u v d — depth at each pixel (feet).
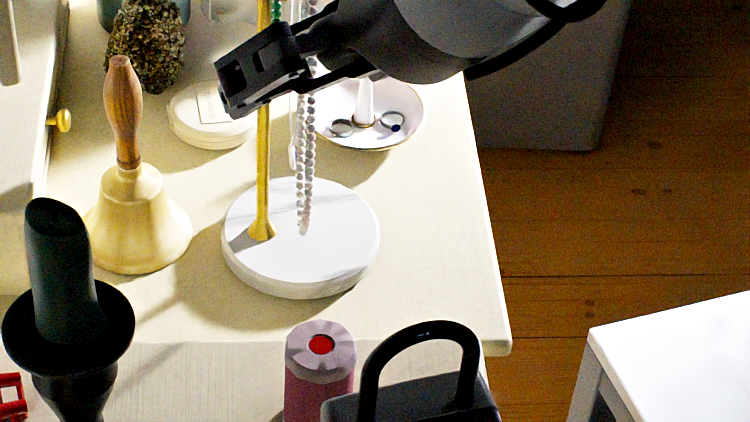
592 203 7.247
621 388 3.881
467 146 3.701
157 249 3.303
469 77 2.124
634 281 6.863
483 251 3.424
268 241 3.324
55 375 2.000
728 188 7.396
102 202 3.261
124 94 3.053
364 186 3.564
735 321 4.064
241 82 2.273
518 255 6.941
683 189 7.368
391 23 2.067
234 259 3.282
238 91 2.267
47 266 1.922
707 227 7.172
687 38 8.333
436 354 2.834
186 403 2.706
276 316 3.230
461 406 2.275
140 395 2.713
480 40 2.010
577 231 7.090
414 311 3.268
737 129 7.752
